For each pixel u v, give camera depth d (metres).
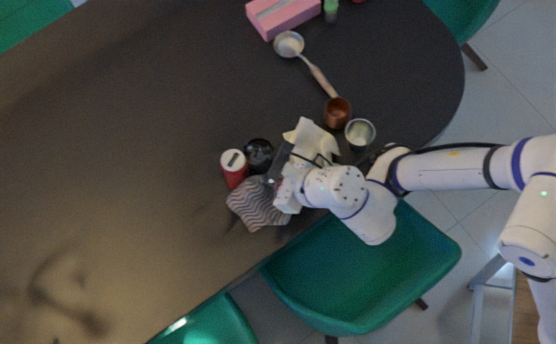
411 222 2.077
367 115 1.980
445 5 2.464
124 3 2.164
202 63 2.067
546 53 2.892
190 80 2.047
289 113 1.993
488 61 2.886
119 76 2.063
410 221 2.082
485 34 2.937
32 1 2.532
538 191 1.134
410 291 1.681
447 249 1.785
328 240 2.155
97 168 1.952
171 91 2.036
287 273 2.115
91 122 2.009
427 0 2.476
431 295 2.526
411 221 2.071
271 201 1.849
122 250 1.858
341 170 1.559
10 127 2.014
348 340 2.478
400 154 1.674
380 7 2.118
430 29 2.082
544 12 2.971
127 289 1.817
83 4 2.170
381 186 1.645
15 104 2.043
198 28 2.115
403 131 1.957
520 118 2.781
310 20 2.110
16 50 2.116
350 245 2.145
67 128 2.005
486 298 2.513
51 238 1.879
